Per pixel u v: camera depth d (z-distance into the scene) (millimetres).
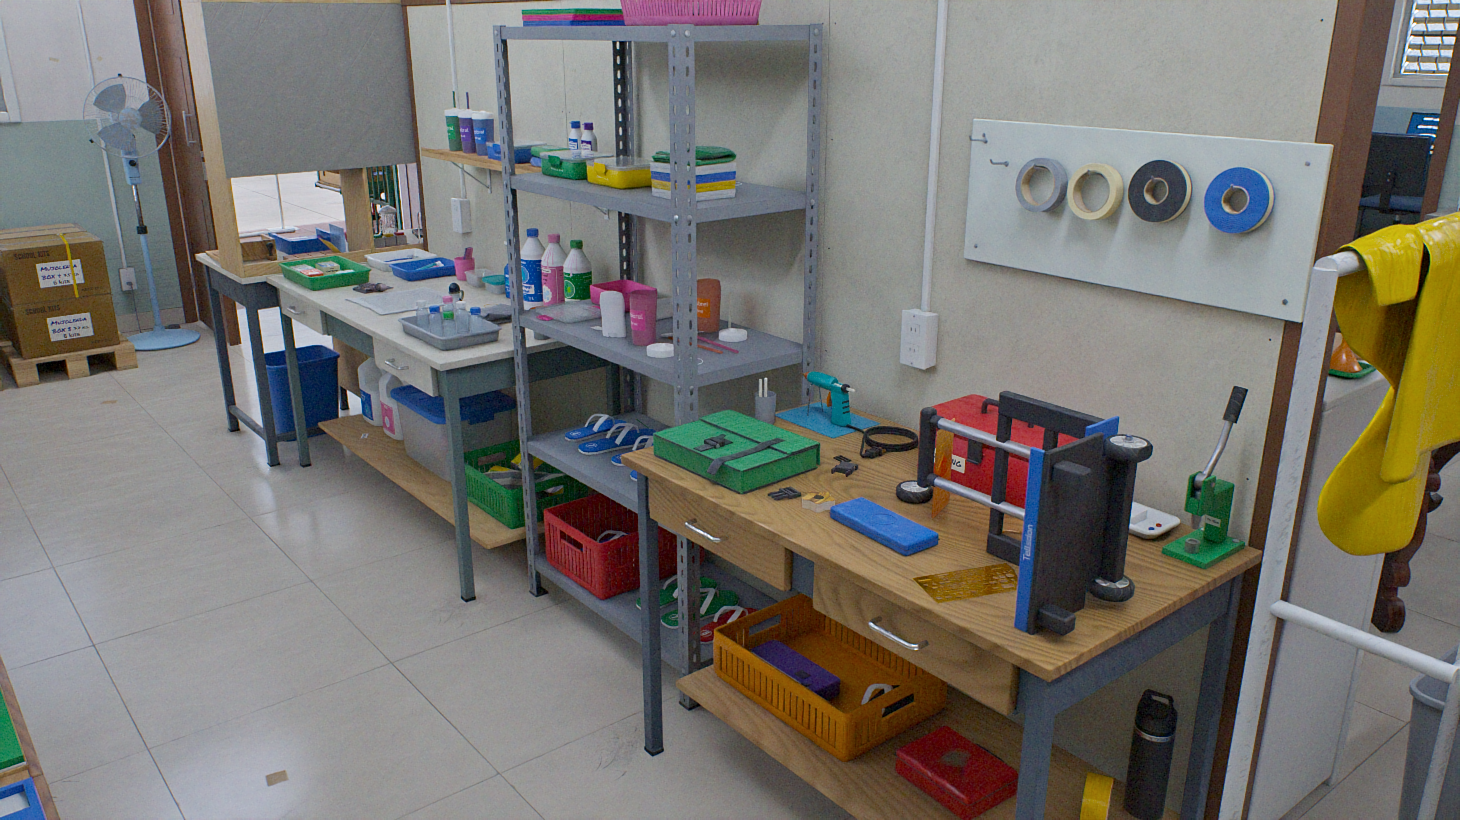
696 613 2698
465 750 2621
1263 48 1774
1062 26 2043
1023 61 2122
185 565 3531
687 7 2369
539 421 3978
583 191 2659
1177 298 1962
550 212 3617
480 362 3098
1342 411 1999
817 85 2513
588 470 2961
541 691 2852
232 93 3887
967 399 2277
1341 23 1677
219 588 3385
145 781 2519
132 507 3961
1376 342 1386
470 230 4080
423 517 3867
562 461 3023
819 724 2346
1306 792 2400
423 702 2808
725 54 2787
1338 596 2221
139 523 3832
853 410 2639
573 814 2406
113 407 5007
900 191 2430
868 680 2581
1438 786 1986
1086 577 1719
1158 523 2017
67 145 5844
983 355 2344
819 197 2631
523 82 3581
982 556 1912
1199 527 2035
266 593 3353
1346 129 1710
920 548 1926
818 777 2268
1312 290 1197
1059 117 2087
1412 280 1253
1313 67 1722
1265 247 1823
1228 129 1844
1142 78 1943
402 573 3472
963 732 2410
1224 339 1924
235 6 3823
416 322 3363
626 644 3067
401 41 4205
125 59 5909
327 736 2676
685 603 2677
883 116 2424
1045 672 1584
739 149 2821
